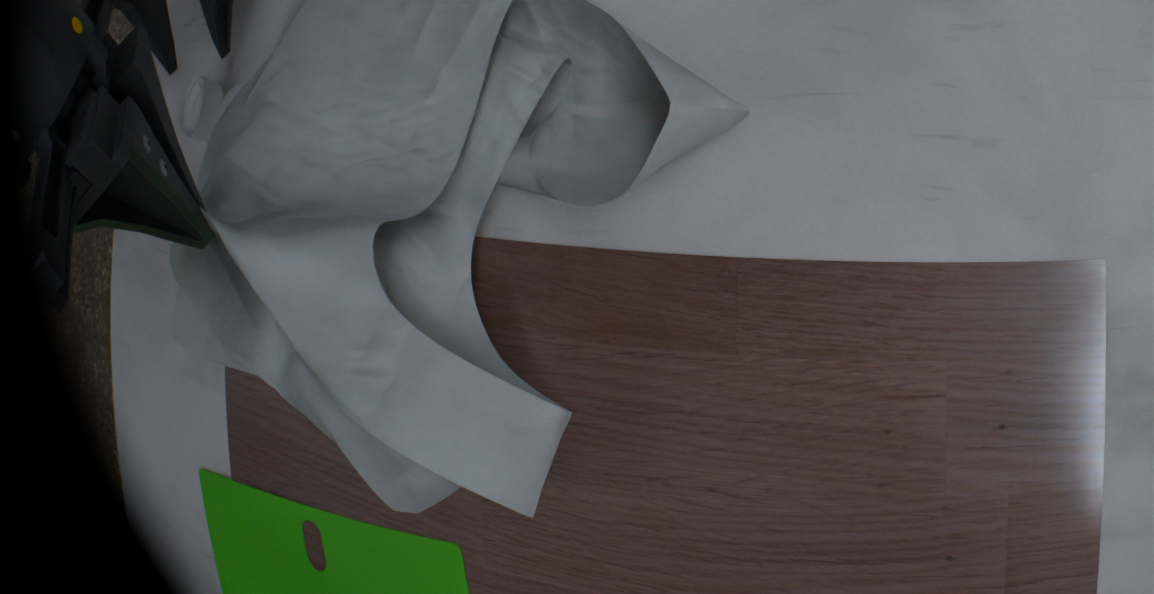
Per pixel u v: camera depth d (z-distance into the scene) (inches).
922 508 13.48
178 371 13.25
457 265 12.76
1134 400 14.15
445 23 14.24
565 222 15.02
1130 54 16.22
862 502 13.50
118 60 7.17
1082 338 14.48
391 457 10.36
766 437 13.85
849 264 14.87
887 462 13.75
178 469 12.37
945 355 14.38
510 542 12.90
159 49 13.61
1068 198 15.33
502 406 11.19
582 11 15.08
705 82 14.89
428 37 14.09
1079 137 15.70
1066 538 13.27
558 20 15.61
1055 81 16.03
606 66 15.66
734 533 13.24
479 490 10.67
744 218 15.14
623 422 13.83
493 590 12.50
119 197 6.94
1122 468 13.74
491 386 11.09
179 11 16.28
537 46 15.32
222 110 14.66
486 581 12.56
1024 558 13.16
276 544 12.12
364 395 9.73
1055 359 14.36
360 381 9.63
